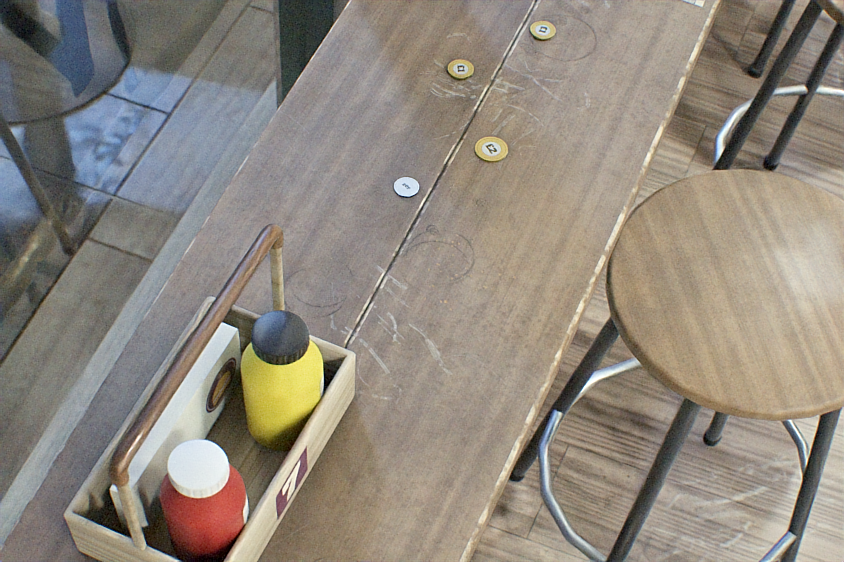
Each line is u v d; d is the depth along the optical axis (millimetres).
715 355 1623
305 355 1127
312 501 1199
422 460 1222
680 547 2312
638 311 1650
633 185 1382
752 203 1737
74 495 1192
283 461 1210
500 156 1391
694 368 1613
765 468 2392
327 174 1375
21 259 2554
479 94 1434
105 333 2482
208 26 2858
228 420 1228
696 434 2422
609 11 1501
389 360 1272
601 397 2453
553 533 2319
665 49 1476
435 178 1378
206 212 2076
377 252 1331
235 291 1051
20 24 2717
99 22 2831
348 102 1422
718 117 2786
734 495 2364
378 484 1209
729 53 2875
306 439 1154
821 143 2763
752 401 1594
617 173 1389
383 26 1477
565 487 2363
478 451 1229
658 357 1619
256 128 2159
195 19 2867
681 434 1728
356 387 1257
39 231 2587
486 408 1251
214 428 1224
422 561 1174
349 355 1193
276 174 1373
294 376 1125
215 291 1302
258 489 1196
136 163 2674
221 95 2766
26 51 2755
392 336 1285
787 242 1709
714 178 1754
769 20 2929
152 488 1142
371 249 1332
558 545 2308
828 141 2767
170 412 1138
